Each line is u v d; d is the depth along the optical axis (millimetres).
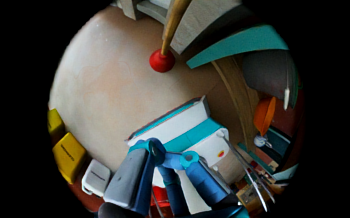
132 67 338
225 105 565
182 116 355
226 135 322
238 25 203
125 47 280
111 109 377
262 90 383
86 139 365
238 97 322
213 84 482
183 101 474
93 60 232
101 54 241
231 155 905
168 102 454
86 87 273
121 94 370
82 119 317
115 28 192
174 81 422
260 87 360
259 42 55
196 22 123
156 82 401
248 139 516
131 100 397
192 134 353
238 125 704
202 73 441
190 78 436
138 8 115
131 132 456
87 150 389
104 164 479
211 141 305
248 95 341
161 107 454
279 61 141
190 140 327
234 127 691
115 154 476
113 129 417
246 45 90
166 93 434
